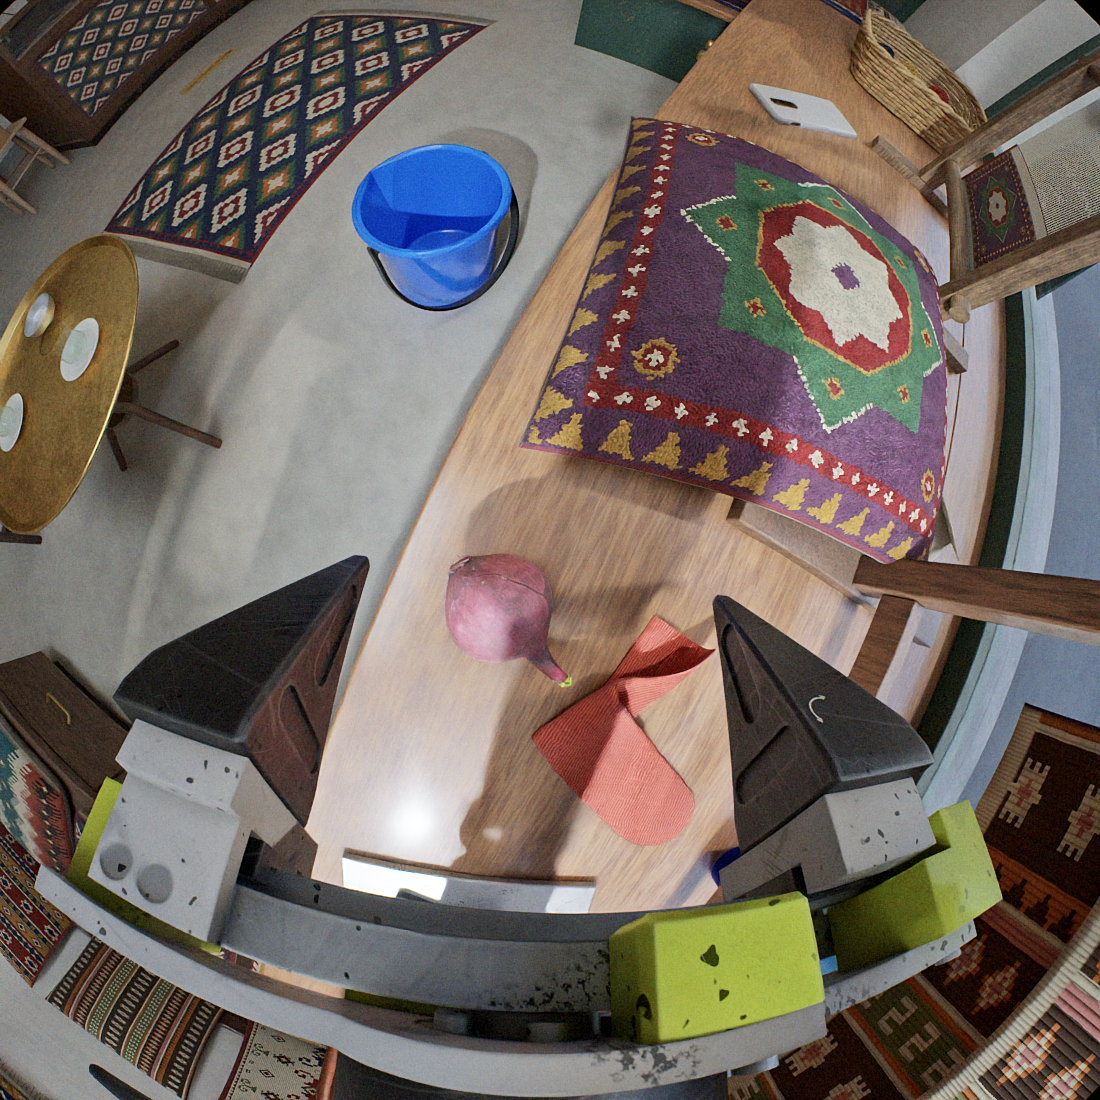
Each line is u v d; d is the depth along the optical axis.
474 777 0.348
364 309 0.849
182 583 0.843
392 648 0.335
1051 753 0.129
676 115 0.326
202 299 0.799
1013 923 0.092
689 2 0.516
